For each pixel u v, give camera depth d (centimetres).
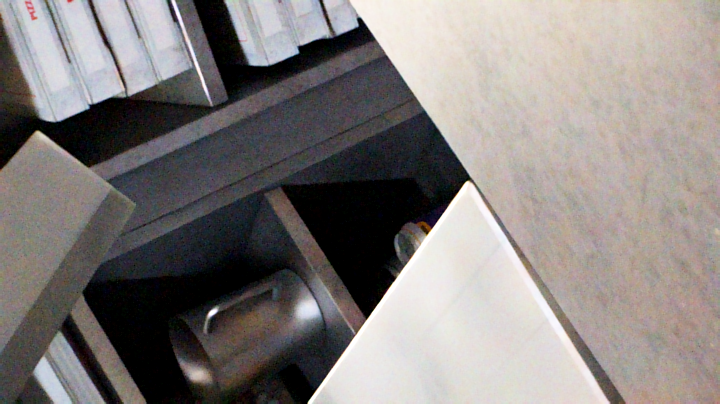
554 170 42.9
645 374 43.4
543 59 41.2
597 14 38.6
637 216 40.7
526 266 52.6
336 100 203.5
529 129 43.0
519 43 41.7
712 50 35.7
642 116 38.8
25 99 191.6
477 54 43.6
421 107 206.4
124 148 188.3
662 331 41.9
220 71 212.0
